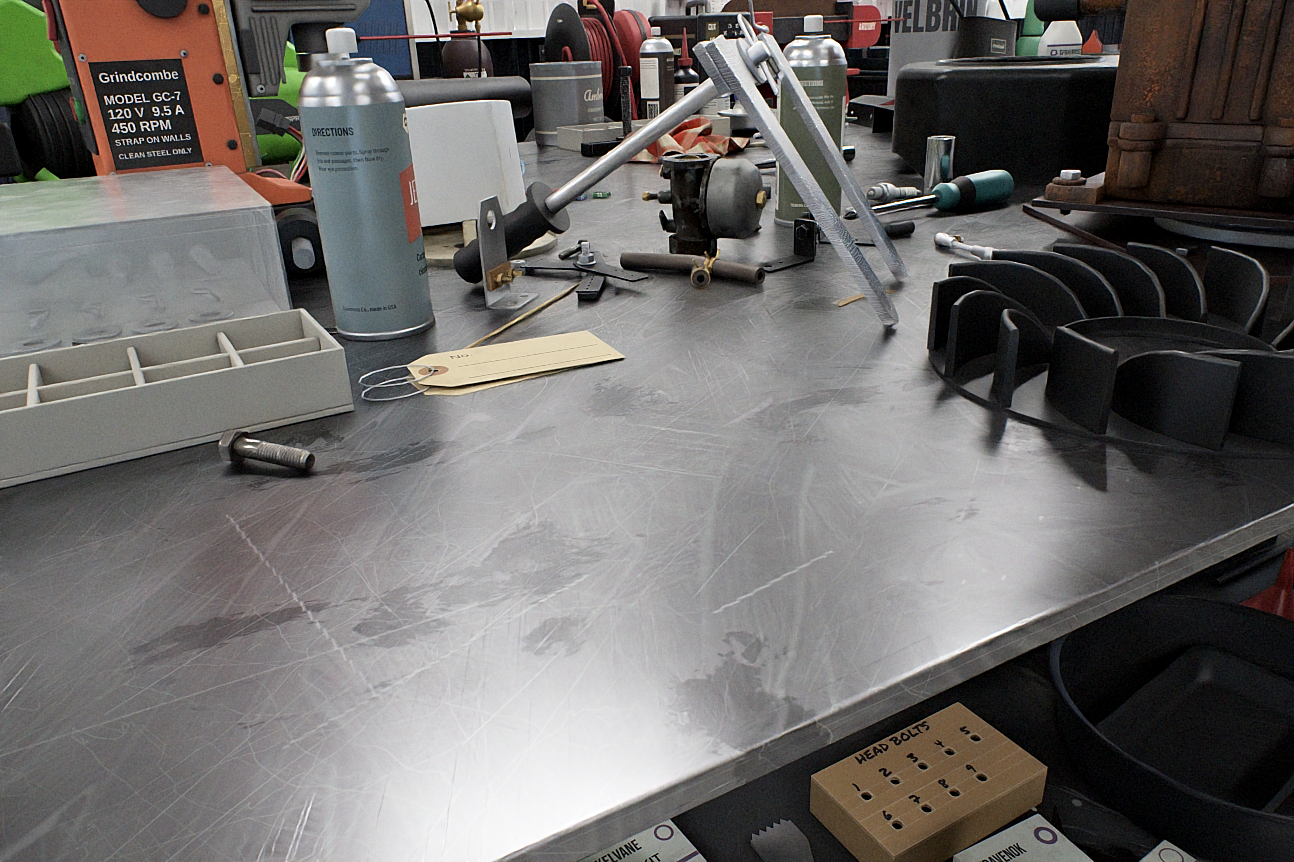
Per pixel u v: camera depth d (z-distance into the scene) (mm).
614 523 367
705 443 435
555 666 285
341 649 297
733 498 383
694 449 429
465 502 388
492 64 3587
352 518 379
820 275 720
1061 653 1117
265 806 237
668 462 417
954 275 562
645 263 752
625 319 629
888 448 423
